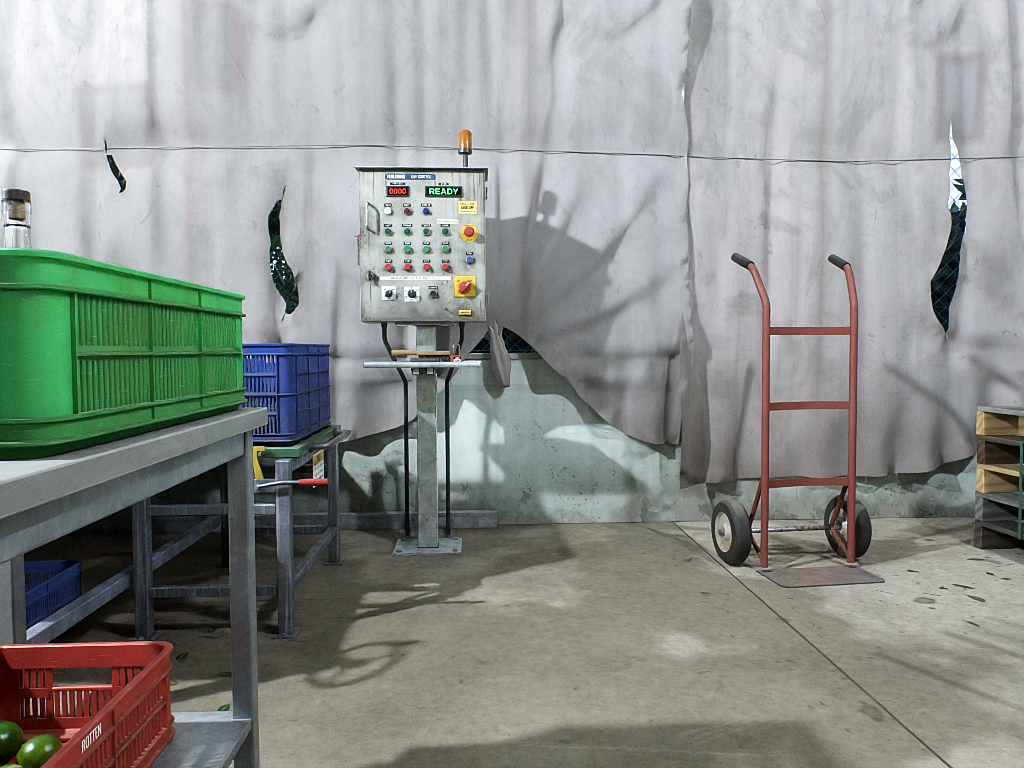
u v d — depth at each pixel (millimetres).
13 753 1110
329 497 2956
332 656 2073
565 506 3628
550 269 3478
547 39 3404
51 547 3245
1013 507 3127
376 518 3534
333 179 3435
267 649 2124
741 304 3554
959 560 2968
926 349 3572
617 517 3643
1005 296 3598
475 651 2101
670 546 3203
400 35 3373
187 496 3543
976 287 3598
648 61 3426
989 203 3583
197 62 3325
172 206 3359
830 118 3521
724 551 2935
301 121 3430
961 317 3591
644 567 2898
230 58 3354
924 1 3551
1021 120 3617
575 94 3436
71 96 3356
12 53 3317
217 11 3334
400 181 2985
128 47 3320
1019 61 3594
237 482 1257
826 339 3580
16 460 683
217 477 3546
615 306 3499
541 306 3475
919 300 3557
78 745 919
